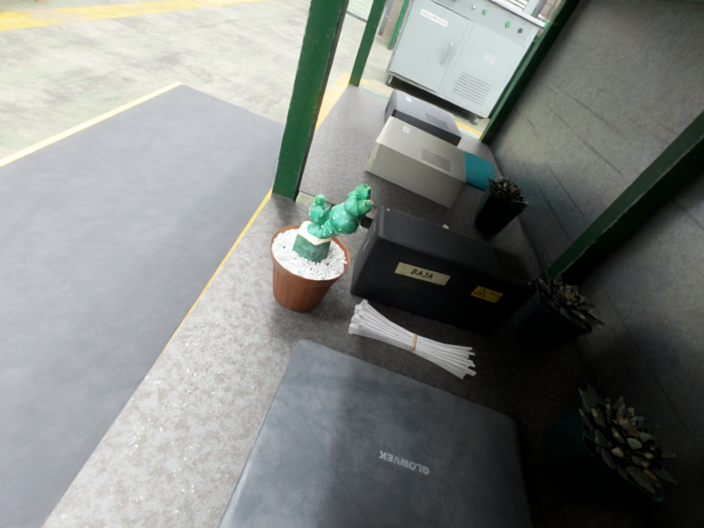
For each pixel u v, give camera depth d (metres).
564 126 1.106
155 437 0.357
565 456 0.458
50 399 0.522
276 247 0.494
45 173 0.827
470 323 0.634
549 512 0.455
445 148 1.088
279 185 0.725
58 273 0.665
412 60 2.526
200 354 0.435
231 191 1.036
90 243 0.736
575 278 0.803
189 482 0.341
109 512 0.306
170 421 0.372
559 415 0.584
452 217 0.970
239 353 0.455
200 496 0.336
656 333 0.600
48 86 1.094
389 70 2.603
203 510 0.330
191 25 2.019
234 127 1.321
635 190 0.678
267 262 0.589
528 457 0.503
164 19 1.924
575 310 0.610
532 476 0.484
